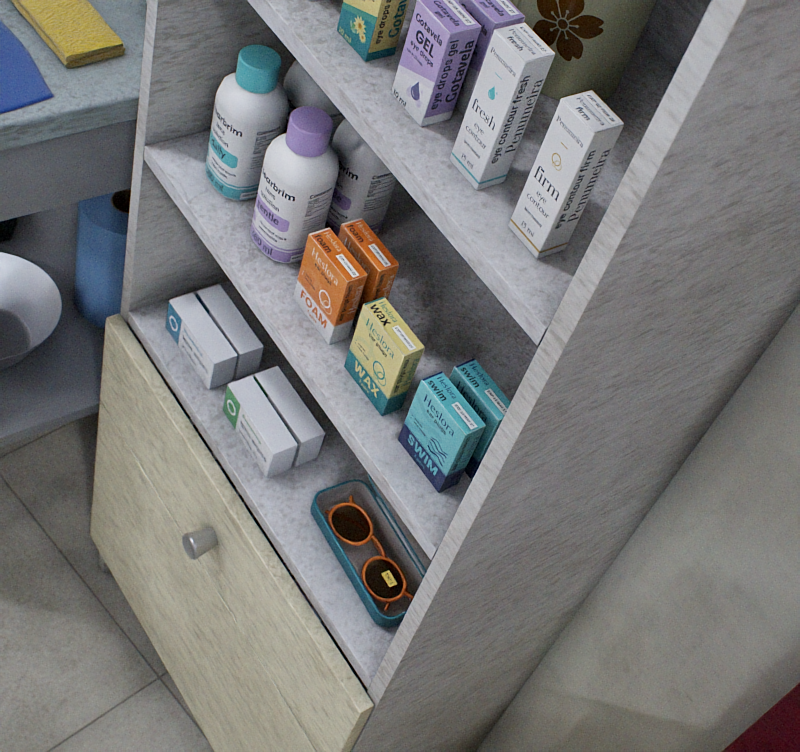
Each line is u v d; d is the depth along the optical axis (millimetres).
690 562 1211
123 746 1690
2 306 1728
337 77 889
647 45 1019
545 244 810
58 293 1680
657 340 862
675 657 1280
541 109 926
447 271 1195
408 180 851
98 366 1711
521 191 860
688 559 1212
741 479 1116
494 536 989
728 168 710
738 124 673
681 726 1310
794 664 1138
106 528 1683
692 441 1126
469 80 879
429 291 1172
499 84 792
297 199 1081
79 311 1762
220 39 1154
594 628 1383
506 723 1619
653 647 1305
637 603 1303
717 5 590
